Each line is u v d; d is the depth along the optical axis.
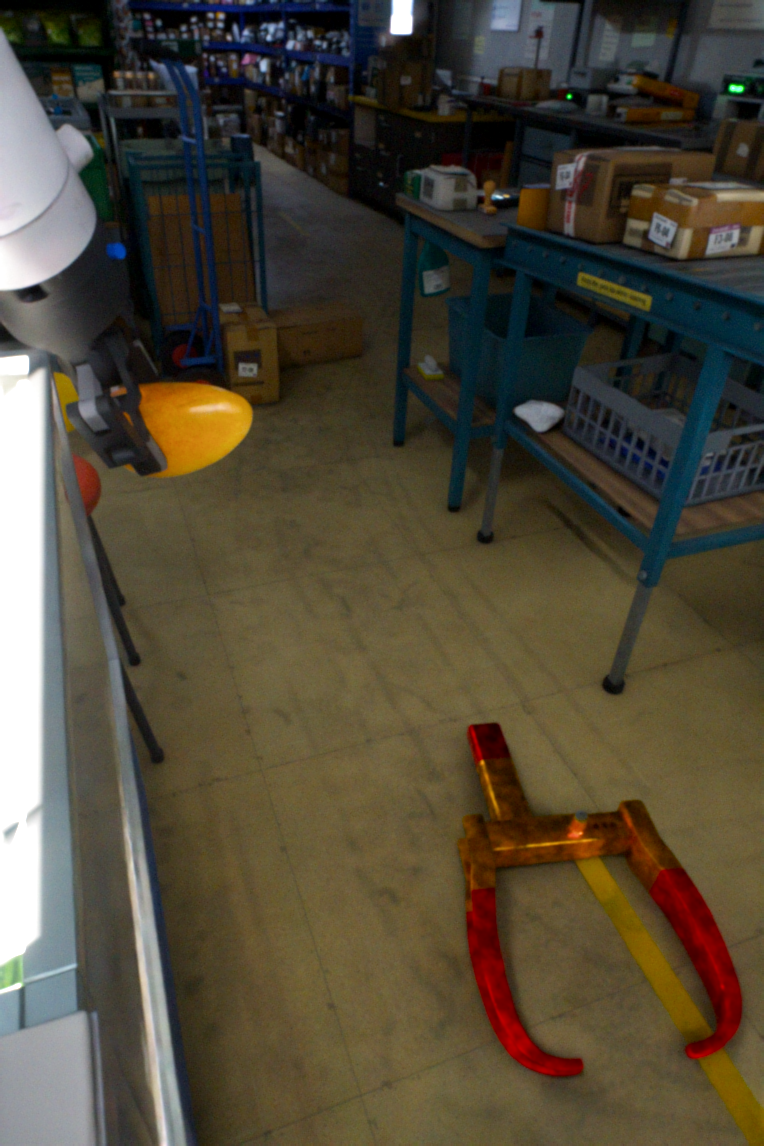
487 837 1.280
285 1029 1.105
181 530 2.174
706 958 1.155
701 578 2.047
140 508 2.266
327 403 2.925
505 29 5.137
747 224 1.464
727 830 1.401
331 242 5.067
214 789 1.446
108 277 0.390
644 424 1.581
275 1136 0.999
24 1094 0.256
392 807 1.424
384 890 1.287
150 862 1.067
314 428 2.742
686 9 3.643
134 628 1.821
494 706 1.642
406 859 1.336
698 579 2.043
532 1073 1.067
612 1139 1.006
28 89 0.318
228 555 2.079
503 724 1.600
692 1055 1.070
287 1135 1.000
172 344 2.970
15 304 0.373
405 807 1.424
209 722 1.584
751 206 1.449
